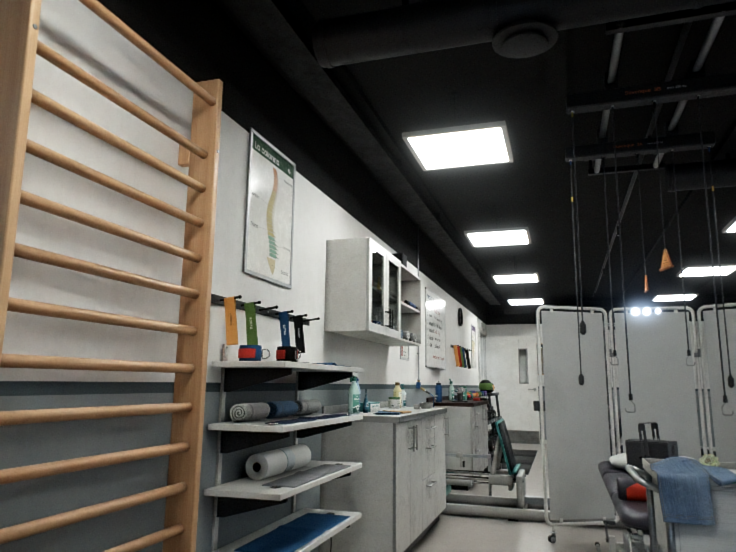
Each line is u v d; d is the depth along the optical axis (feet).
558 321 15.195
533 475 24.783
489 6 8.021
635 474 6.233
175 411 7.024
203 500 8.265
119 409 6.132
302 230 11.864
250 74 10.082
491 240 19.953
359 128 12.398
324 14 9.372
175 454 7.281
